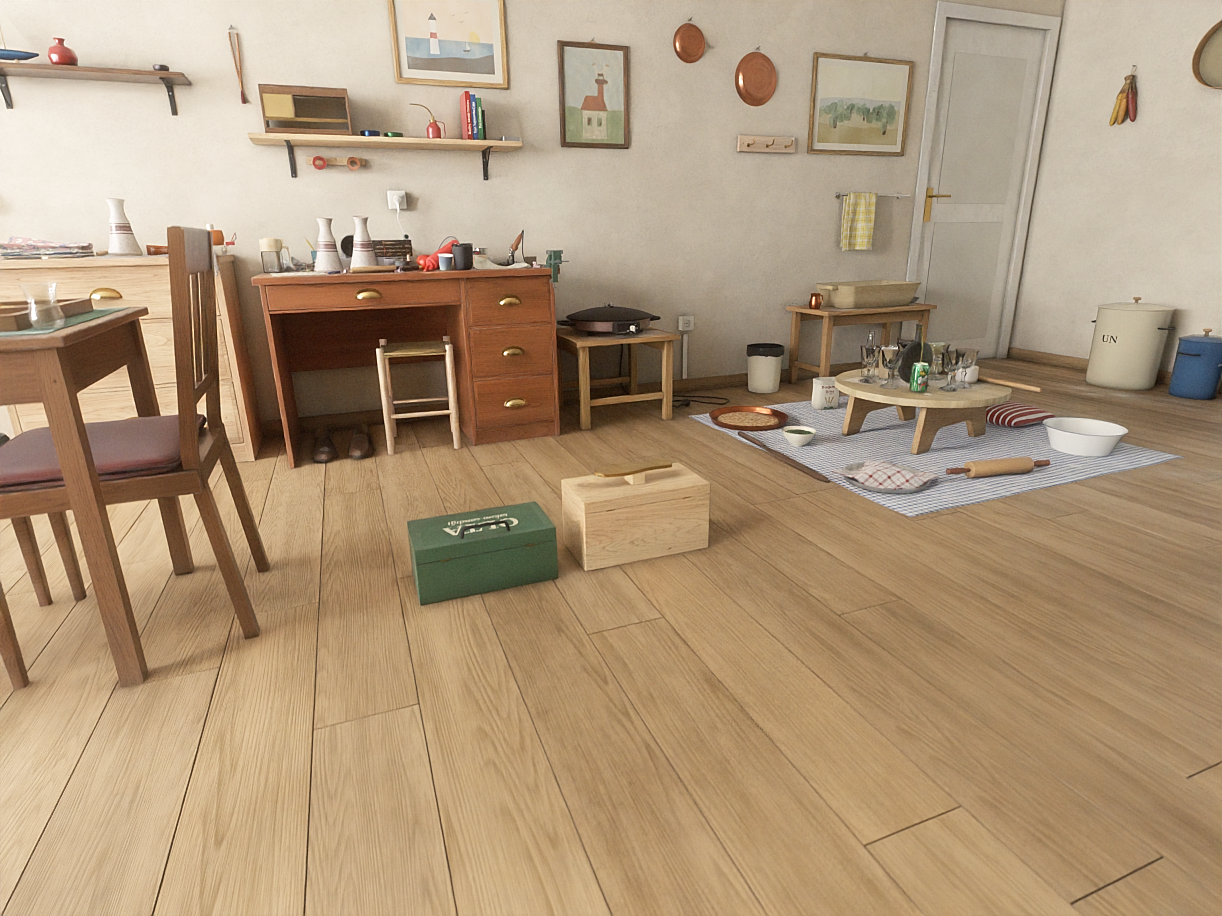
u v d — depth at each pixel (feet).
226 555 4.842
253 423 9.539
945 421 9.122
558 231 11.151
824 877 3.101
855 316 12.333
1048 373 13.902
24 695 4.466
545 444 9.715
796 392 12.631
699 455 9.104
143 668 4.604
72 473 4.090
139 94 8.713
